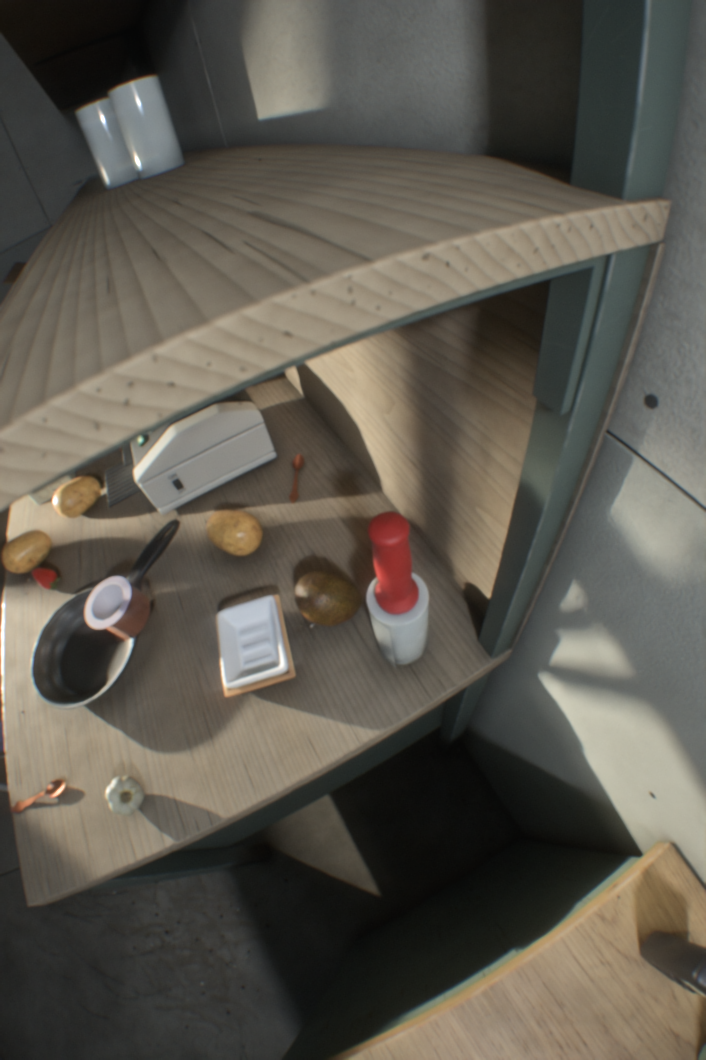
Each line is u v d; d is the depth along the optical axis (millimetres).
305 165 245
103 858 432
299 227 137
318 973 897
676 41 83
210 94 513
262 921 993
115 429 101
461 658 538
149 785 486
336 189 174
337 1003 504
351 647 568
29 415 86
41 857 432
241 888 1053
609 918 324
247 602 574
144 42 655
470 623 564
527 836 1009
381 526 353
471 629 559
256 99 404
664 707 303
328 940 950
